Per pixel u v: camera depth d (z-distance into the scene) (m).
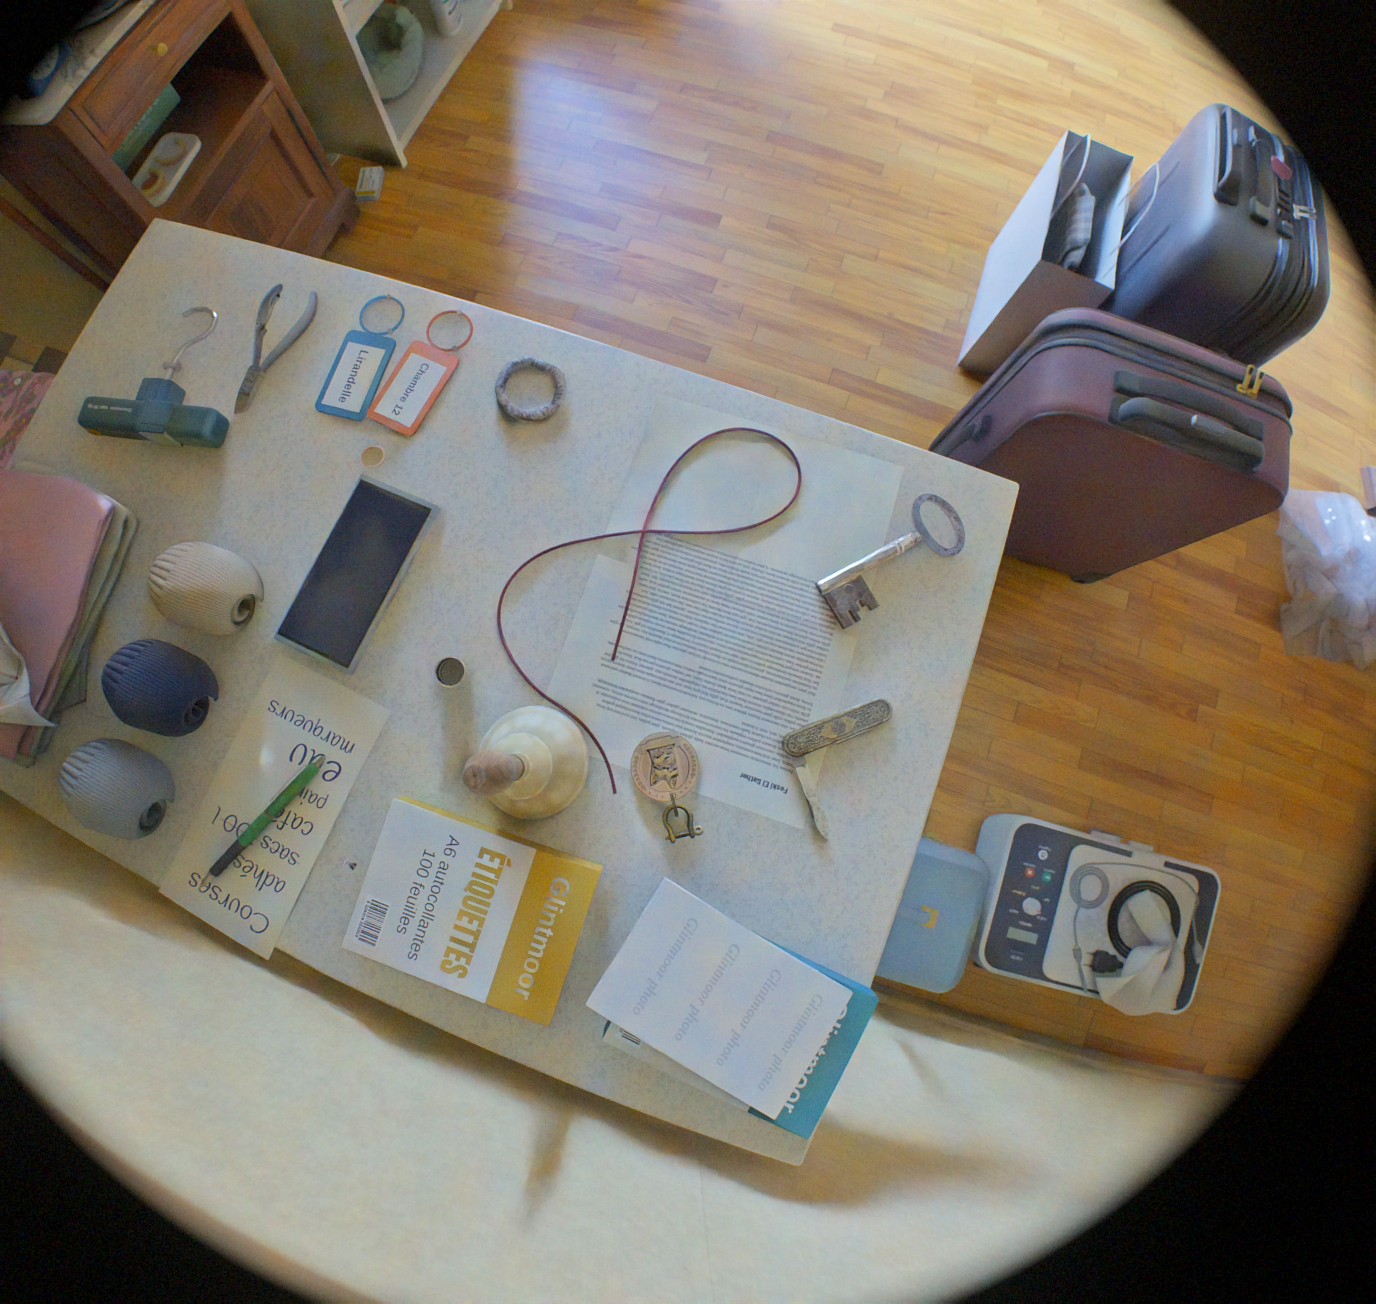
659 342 1.379
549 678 0.519
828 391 1.345
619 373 0.573
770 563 0.533
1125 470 0.834
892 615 0.522
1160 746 1.176
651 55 1.558
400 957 0.457
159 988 0.399
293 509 0.555
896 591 0.526
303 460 0.564
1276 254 0.778
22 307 1.110
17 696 0.435
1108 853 1.004
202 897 0.487
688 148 1.488
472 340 0.584
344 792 0.502
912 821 0.488
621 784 0.500
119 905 0.473
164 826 0.501
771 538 0.537
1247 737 1.172
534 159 1.492
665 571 0.534
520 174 1.484
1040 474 0.918
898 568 0.530
